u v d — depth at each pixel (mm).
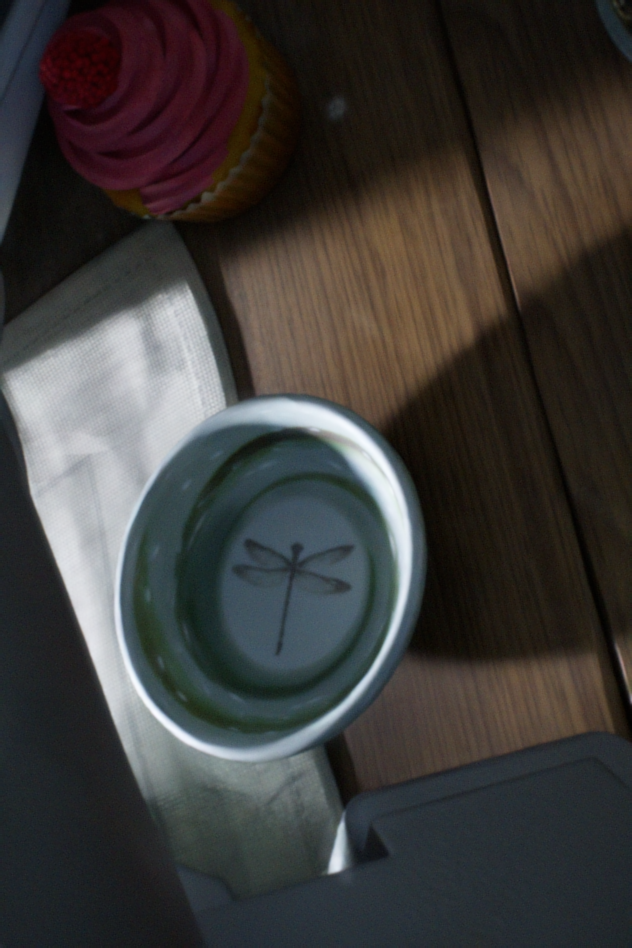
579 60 632
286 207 680
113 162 657
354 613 630
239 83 656
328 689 626
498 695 610
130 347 702
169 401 690
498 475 623
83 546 699
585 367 613
